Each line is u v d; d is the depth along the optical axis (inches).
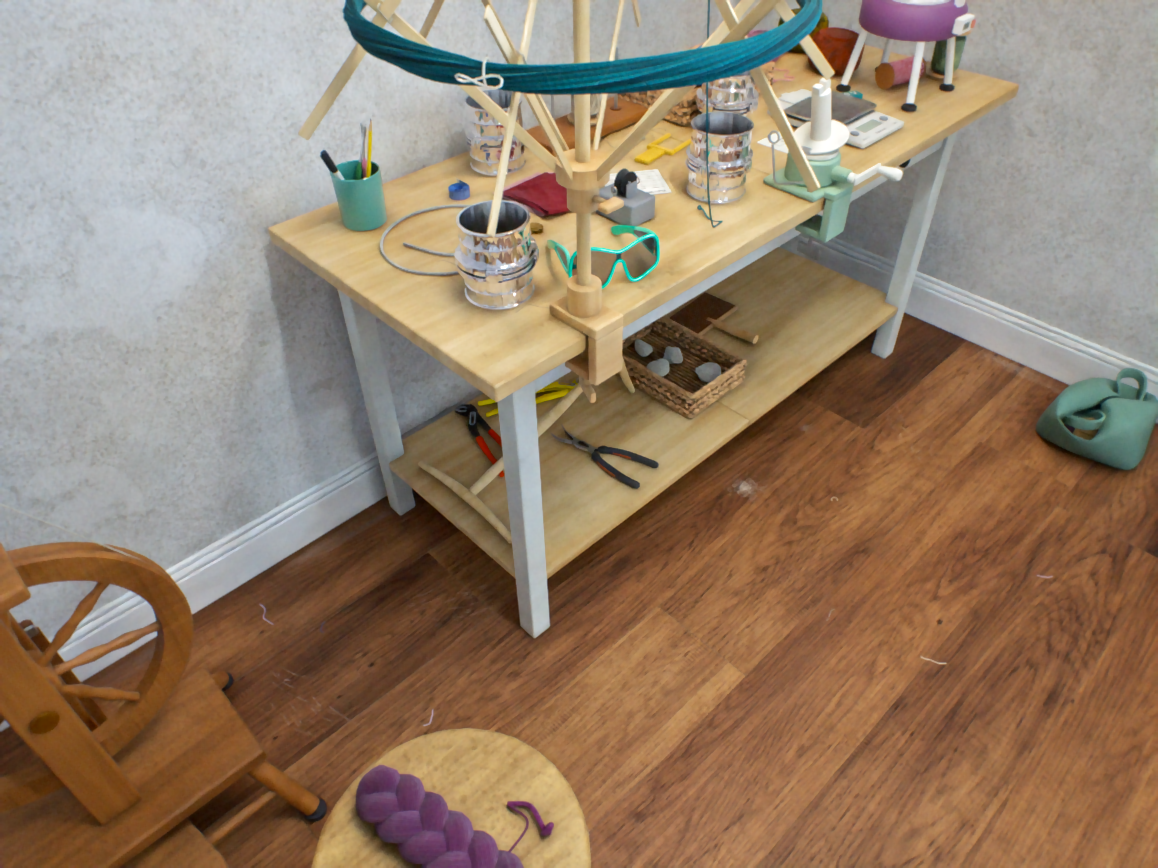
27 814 48.87
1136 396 80.79
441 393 76.45
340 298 60.89
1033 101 77.75
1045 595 67.75
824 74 40.90
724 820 54.79
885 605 67.24
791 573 69.76
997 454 80.01
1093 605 66.96
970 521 73.75
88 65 44.75
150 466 59.01
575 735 59.34
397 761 39.53
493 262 45.43
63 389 52.12
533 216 55.79
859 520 74.02
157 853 49.83
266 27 50.22
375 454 73.83
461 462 70.59
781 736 59.07
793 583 68.99
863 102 66.72
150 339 54.52
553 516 65.90
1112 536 72.25
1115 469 78.29
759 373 79.03
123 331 53.01
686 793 56.15
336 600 68.35
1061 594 67.80
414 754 39.78
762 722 59.87
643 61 28.40
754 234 53.59
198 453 61.28
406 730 59.80
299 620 66.94
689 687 62.03
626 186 53.48
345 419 69.76
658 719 60.16
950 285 92.59
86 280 49.96
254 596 68.77
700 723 59.88
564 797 38.13
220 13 48.07
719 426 73.53
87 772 45.43
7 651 38.53
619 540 72.69
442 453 71.45
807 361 80.30
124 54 45.68
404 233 54.32
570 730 59.62
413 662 63.93
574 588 68.92
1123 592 67.86
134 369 54.74
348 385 68.21
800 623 66.07
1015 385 87.69
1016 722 59.61
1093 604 67.03
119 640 46.12
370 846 36.73
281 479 68.02
